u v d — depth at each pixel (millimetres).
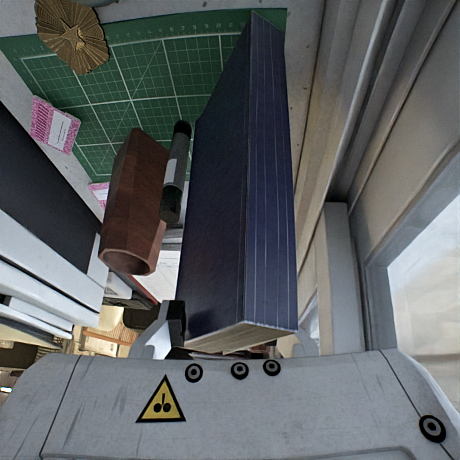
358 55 147
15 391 99
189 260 195
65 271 427
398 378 105
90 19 186
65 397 98
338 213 258
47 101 252
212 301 137
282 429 92
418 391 99
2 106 300
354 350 212
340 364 112
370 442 86
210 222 166
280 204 130
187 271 194
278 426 93
